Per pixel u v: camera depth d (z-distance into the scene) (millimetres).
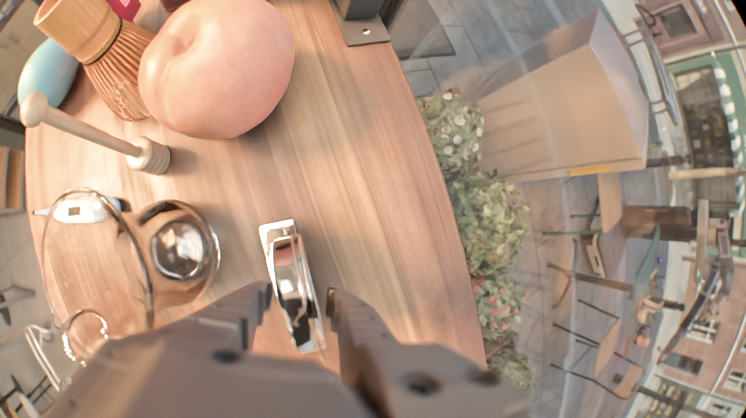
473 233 649
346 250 159
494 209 636
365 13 147
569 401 1778
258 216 146
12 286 488
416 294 172
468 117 642
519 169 1043
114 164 118
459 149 643
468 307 183
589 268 1632
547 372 1564
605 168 643
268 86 94
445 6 1229
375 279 164
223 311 58
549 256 1461
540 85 637
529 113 766
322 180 154
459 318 182
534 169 963
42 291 645
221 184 139
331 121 154
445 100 634
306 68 149
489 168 1220
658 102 751
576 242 1494
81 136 55
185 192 134
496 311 698
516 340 890
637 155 481
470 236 647
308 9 147
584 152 677
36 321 593
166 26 67
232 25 68
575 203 1535
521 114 800
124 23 64
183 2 114
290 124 148
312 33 149
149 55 66
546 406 1635
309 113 151
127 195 122
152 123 125
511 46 1362
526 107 756
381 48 161
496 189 660
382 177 163
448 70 1231
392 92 164
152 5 112
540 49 727
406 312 170
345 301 84
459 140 641
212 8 63
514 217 616
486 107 913
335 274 158
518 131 878
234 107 89
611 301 1834
